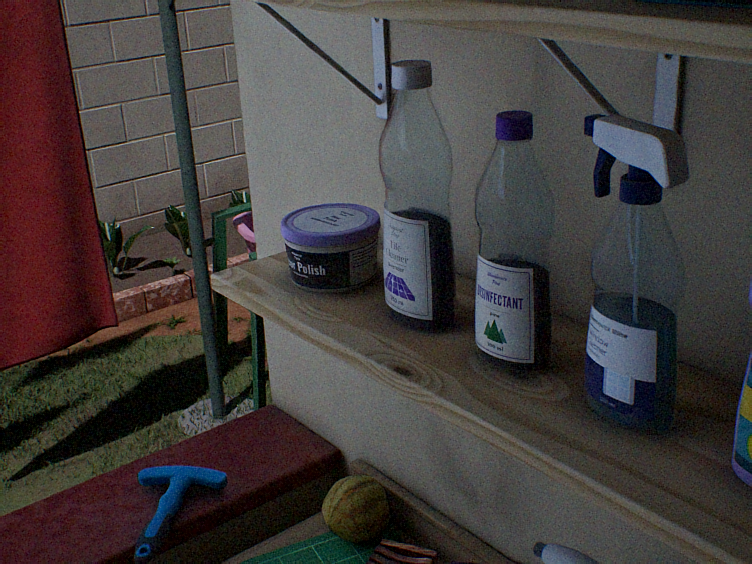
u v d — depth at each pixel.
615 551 1.104
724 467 0.784
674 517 0.728
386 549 1.347
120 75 4.771
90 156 4.789
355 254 1.130
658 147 0.748
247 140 1.497
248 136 1.491
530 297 0.908
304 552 1.379
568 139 0.988
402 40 1.147
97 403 3.605
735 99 0.831
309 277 1.141
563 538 1.169
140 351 4.035
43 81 2.780
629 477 0.777
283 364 1.609
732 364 0.908
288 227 1.144
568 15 0.665
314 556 1.370
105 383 3.782
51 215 2.894
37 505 1.437
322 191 1.372
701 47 0.593
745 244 0.862
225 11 5.028
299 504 1.527
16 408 3.648
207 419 3.489
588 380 0.869
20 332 2.951
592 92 0.808
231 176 5.317
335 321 1.072
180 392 3.696
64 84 2.828
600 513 1.106
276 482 1.468
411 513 1.381
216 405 3.464
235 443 1.564
